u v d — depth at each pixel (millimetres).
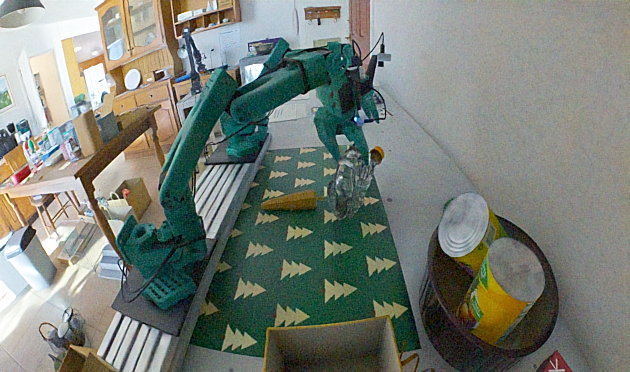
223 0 2078
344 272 328
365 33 1463
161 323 213
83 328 764
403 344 217
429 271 228
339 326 186
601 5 102
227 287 314
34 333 585
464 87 484
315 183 514
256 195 493
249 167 513
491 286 168
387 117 810
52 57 1940
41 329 628
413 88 799
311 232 398
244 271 337
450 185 468
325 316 275
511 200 349
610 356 92
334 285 312
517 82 305
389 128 730
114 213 1292
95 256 1206
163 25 2009
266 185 521
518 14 262
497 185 393
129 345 186
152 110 1351
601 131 140
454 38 490
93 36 3107
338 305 286
